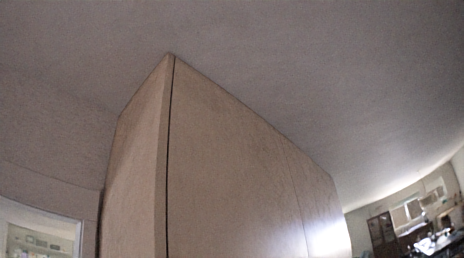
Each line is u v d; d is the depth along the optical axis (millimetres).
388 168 1690
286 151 759
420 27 314
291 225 513
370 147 1089
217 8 374
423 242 2088
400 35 371
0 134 304
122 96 576
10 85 355
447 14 203
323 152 1057
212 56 491
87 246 374
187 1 353
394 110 732
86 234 388
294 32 429
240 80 571
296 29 421
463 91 523
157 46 446
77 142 492
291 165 732
